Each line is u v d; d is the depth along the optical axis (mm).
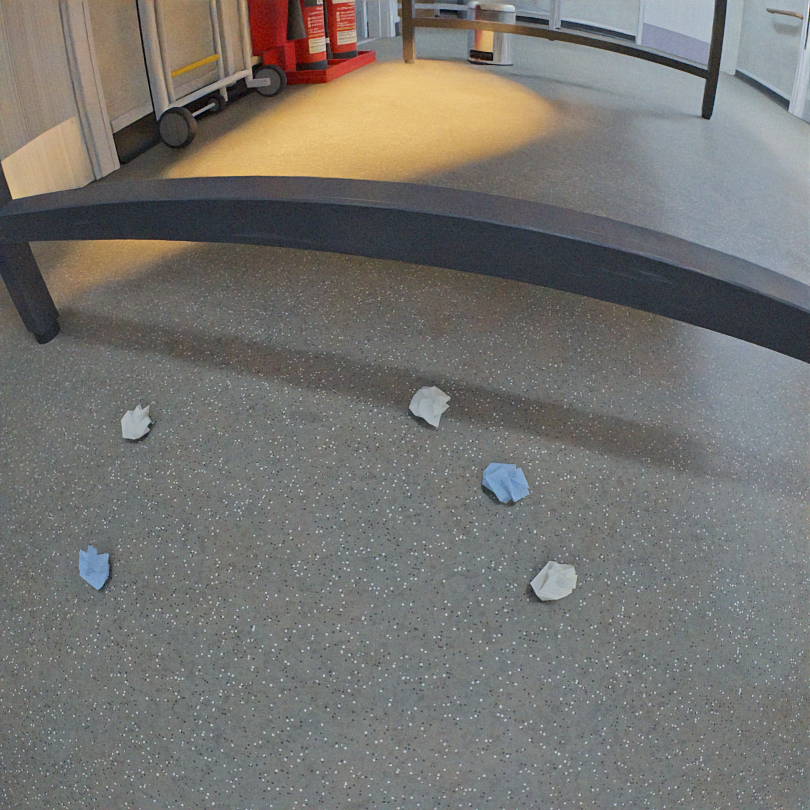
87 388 535
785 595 343
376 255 351
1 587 362
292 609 372
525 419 489
